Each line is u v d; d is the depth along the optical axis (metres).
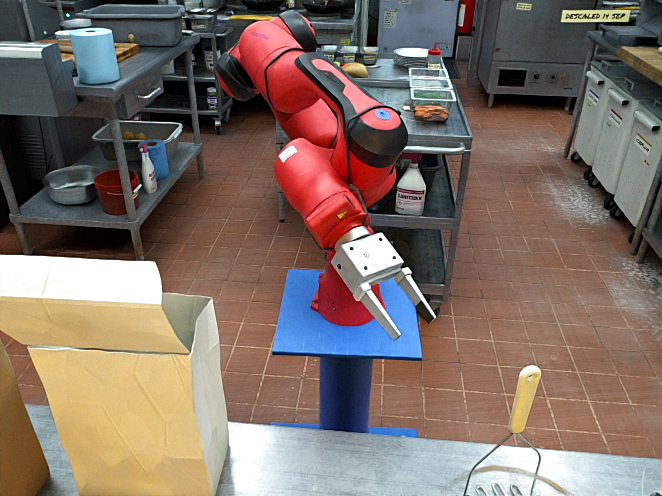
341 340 1.305
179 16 3.159
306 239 3.150
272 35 0.997
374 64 3.122
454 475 0.796
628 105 3.233
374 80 2.736
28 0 3.053
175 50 3.054
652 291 2.774
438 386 2.191
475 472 0.800
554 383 2.217
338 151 0.871
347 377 1.435
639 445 1.965
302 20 1.108
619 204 3.294
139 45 3.070
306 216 0.843
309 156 0.862
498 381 2.220
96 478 0.723
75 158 3.506
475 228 3.291
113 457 0.694
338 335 1.320
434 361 2.316
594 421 2.055
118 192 2.772
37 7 3.135
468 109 5.276
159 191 3.092
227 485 0.776
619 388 2.199
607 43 3.499
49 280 0.516
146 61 2.795
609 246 3.141
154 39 3.058
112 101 2.444
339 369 1.424
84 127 3.589
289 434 0.853
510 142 4.539
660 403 2.136
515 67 5.072
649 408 2.112
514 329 2.500
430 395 2.151
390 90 2.641
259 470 0.797
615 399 2.149
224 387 2.167
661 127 2.836
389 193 2.449
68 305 0.511
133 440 0.676
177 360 0.613
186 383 0.629
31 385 2.162
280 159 0.873
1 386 0.670
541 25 4.874
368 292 0.779
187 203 3.507
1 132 3.104
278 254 3.008
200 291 2.706
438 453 0.828
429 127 2.198
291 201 0.867
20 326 0.557
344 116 0.842
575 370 2.281
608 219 3.418
